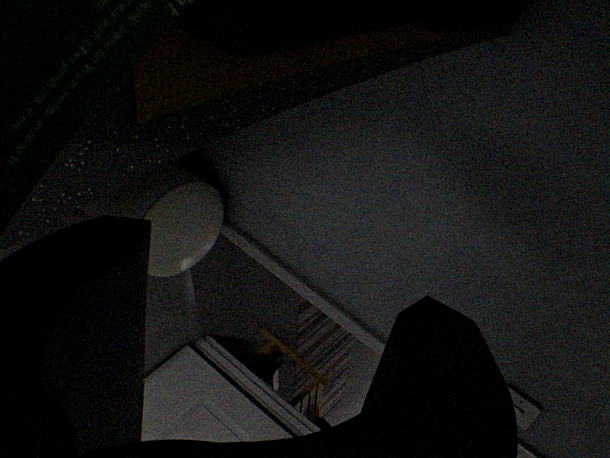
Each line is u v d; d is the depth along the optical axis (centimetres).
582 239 74.3
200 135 31.1
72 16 8.8
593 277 77.1
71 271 7.5
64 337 6.9
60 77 9.5
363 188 92.6
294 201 105.9
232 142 105.7
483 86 68.1
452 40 50.8
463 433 8.0
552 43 59.4
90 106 10.7
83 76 10.0
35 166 10.3
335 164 92.8
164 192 98.6
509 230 80.6
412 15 30.2
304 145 94.2
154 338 175.7
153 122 27.1
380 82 76.6
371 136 84.2
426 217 88.5
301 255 116.1
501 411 9.0
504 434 8.4
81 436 8.5
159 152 28.9
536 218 76.6
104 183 26.6
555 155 68.7
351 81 41.4
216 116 31.3
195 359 193.0
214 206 111.0
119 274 8.6
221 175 115.3
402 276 101.1
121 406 10.4
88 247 8.5
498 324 94.4
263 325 244.4
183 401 181.9
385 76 75.4
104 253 8.5
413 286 101.1
